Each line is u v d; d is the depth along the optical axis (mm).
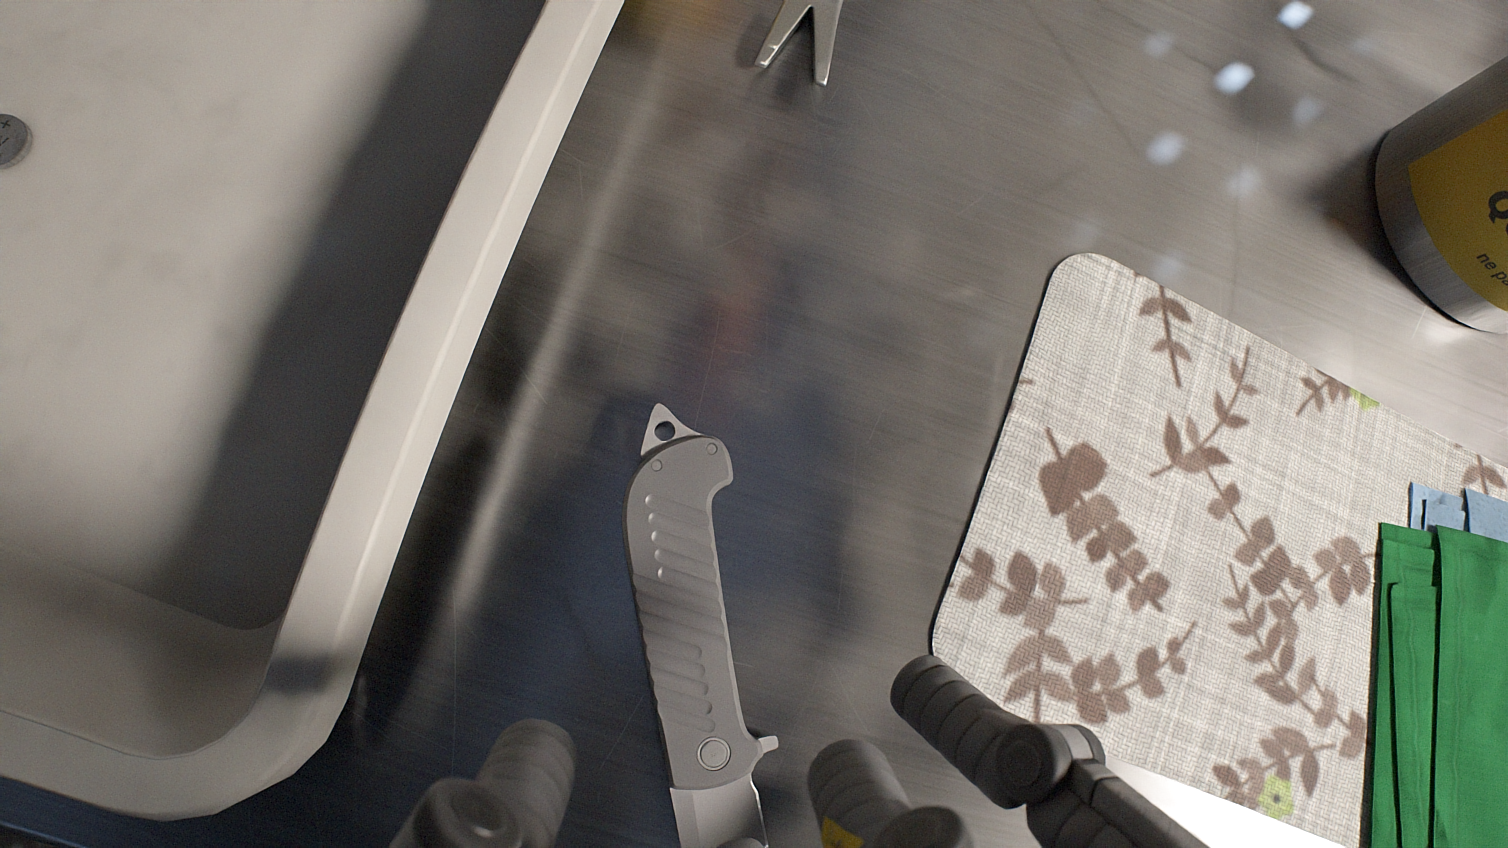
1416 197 290
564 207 266
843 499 256
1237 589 264
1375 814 250
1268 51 323
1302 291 297
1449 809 248
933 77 295
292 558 228
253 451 233
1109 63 308
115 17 258
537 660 235
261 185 251
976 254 281
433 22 272
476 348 253
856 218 278
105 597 216
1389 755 255
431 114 264
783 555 250
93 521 222
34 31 253
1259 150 309
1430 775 252
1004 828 239
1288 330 292
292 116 258
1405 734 255
